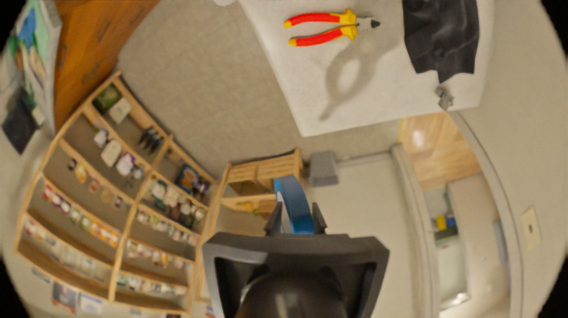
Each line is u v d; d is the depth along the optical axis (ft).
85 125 2.877
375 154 5.591
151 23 2.534
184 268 5.414
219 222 6.333
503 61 0.450
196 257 5.398
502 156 0.745
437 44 0.622
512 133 0.565
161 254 4.199
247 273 0.287
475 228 4.525
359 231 4.323
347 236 0.318
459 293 5.852
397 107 1.088
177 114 4.864
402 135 4.763
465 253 4.299
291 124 4.942
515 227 0.440
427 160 5.545
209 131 5.398
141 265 3.886
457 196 6.053
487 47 0.451
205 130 5.372
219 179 7.722
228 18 2.735
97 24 0.928
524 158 0.417
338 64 0.924
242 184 6.969
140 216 4.234
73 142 2.442
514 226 0.455
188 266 5.429
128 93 3.774
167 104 4.545
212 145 5.945
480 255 3.576
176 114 4.864
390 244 3.713
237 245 0.257
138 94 4.181
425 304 2.067
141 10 1.731
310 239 0.290
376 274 0.224
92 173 2.784
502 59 0.453
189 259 5.634
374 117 1.194
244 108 4.610
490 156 0.950
